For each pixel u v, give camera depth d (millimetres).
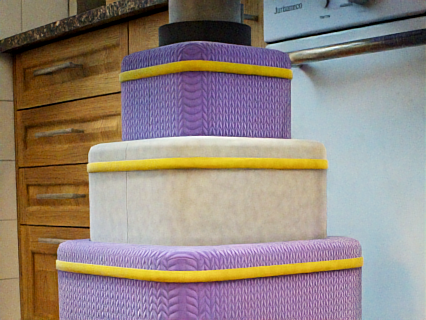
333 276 1247
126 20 2098
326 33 1587
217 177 1152
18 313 2628
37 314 2550
